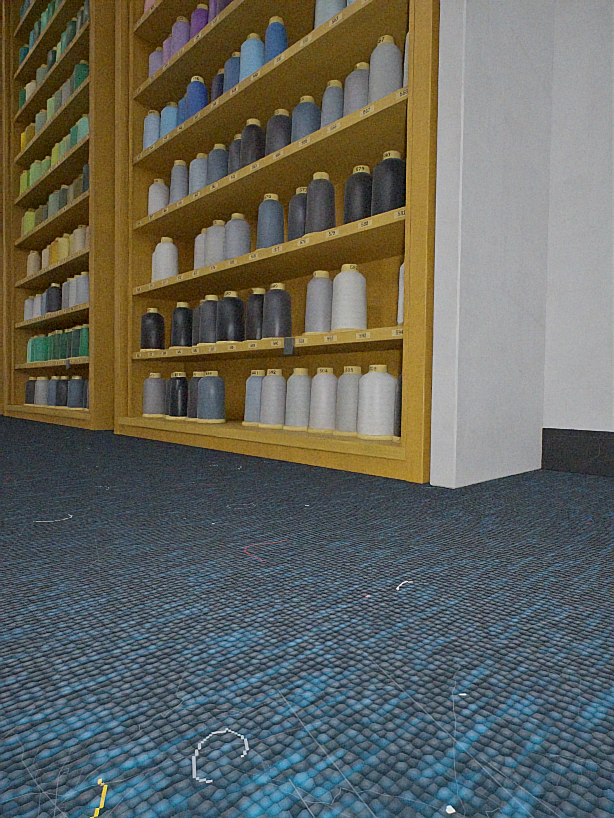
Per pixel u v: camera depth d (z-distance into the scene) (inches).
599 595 11.61
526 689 7.87
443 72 24.42
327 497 21.96
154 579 12.22
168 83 48.12
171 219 47.73
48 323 74.76
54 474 26.85
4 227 79.88
